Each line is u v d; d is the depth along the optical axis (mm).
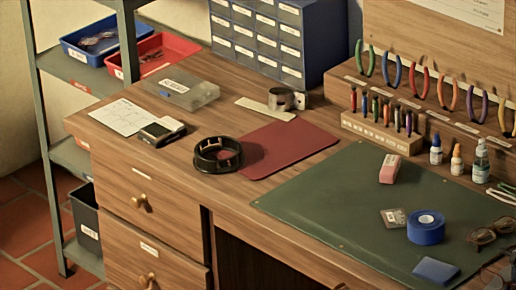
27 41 3966
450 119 3274
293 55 3588
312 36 3495
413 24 3399
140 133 3407
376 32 3499
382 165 3209
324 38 3529
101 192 3587
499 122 3205
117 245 3633
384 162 3214
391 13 3437
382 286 2901
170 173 3284
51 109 4749
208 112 3499
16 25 4651
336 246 3012
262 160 3302
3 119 4745
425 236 2986
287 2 3464
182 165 3309
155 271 3552
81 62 3954
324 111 3475
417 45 3417
